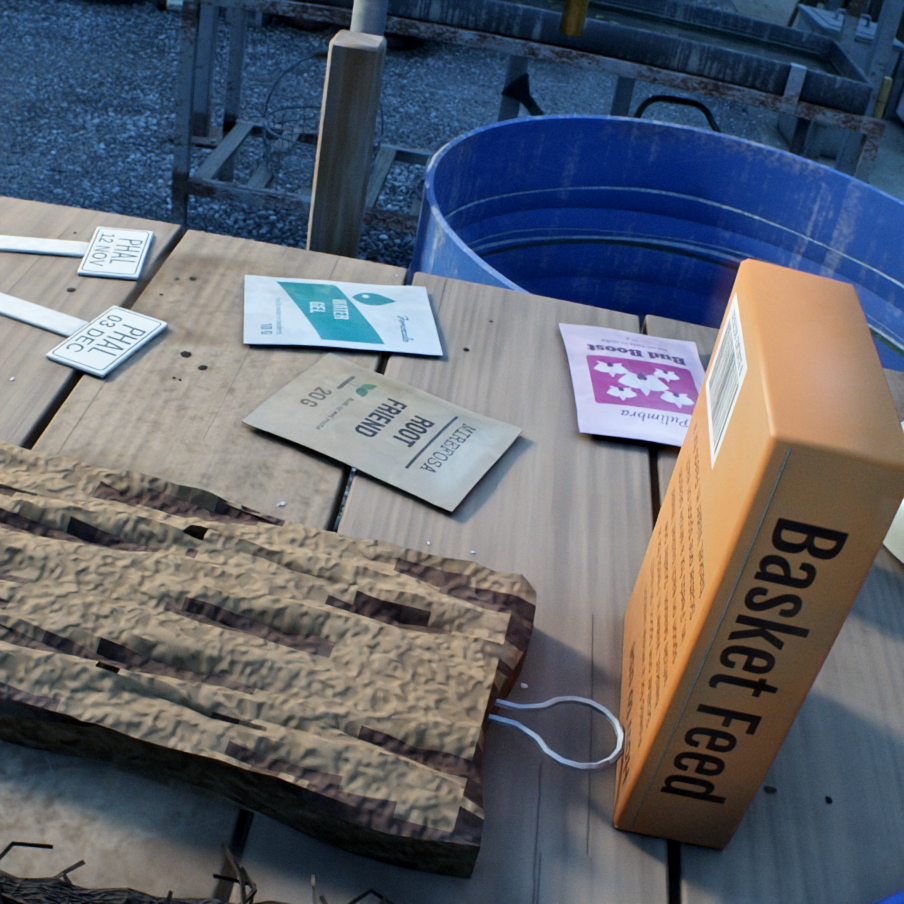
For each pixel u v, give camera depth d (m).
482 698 0.389
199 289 0.631
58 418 0.517
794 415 0.289
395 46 4.037
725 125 3.937
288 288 0.636
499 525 0.499
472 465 0.526
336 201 0.928
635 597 0.442
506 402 0.580
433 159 1.001
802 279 0.361
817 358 0.317
